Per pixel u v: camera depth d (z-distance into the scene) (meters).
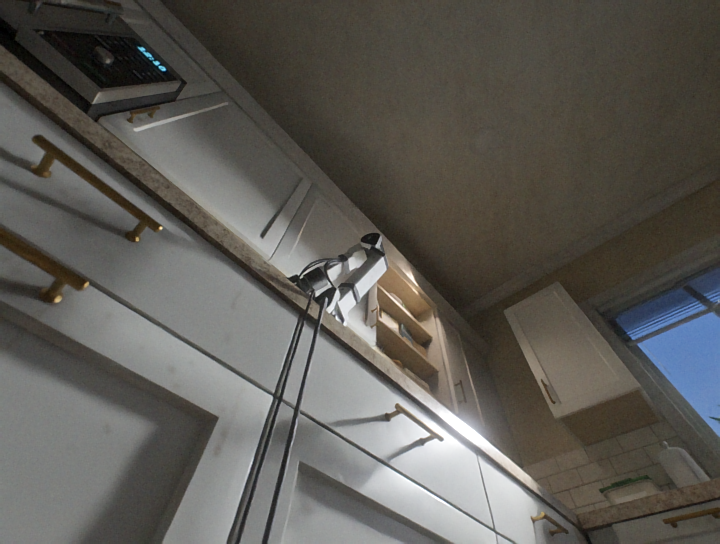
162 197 0.414
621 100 1.904
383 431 0.506
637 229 2.212
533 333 1.860
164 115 1.030
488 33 1.746
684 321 1.692
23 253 0.242
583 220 2.324
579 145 2.047
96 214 0.341
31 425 0.226
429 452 0.571
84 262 0.305
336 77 1.878
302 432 0.388
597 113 1.945
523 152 2.079
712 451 1.299
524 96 1.906
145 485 0.255
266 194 1.261
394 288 2.021
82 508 0.223
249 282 0.461
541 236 2.403
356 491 0.401
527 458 1.749
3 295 0.247
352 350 0.559
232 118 1.399
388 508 0.426
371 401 0.525
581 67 1.820
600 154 2.073
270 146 1.533
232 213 1.018
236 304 0.420
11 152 0.310
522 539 0.653
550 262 2.490
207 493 0.278
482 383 1.978
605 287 2.092
